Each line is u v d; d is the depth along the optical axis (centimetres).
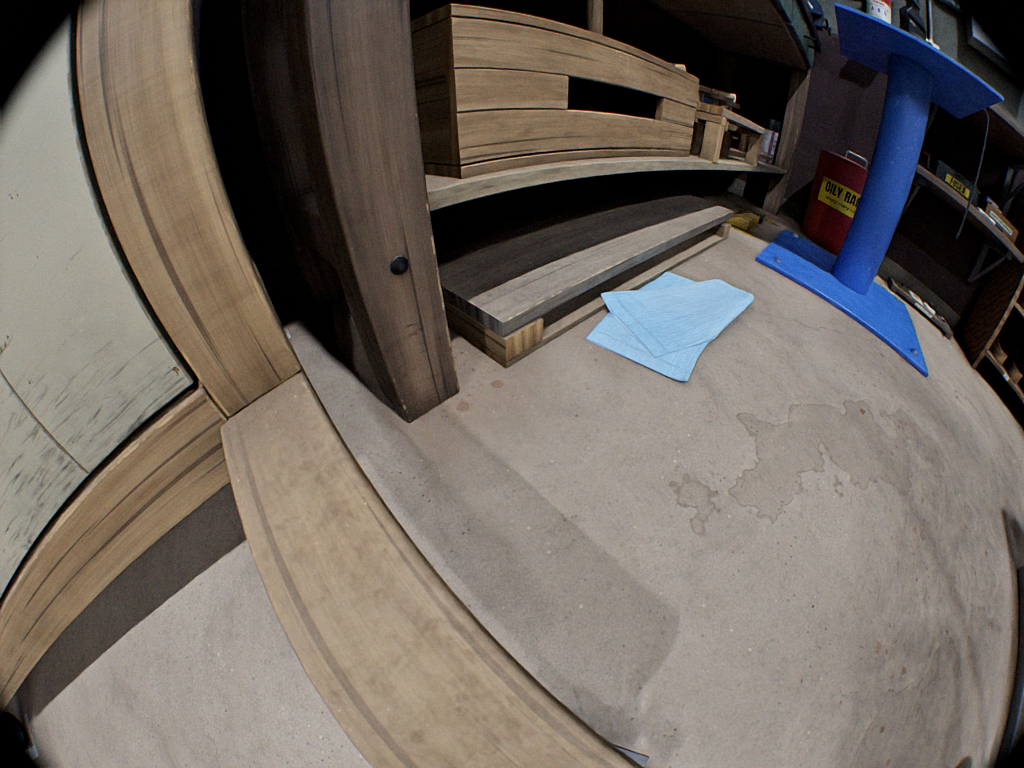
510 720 8.5
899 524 24.0
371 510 13.6
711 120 42.6
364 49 11.6
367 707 8.4
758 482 30.2
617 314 47.6
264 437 16.1
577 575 25.6
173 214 8.8
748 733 15.0
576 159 31.9
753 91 83.7
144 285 9.3
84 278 6.1
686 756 14.9
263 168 37.7
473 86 19.4
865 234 51.4
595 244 49.4
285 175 33.9
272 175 33.9
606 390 38.7
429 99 21.1
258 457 15.2
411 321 28.3
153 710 11.2
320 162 16.4
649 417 36.0
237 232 12.0
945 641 11.9
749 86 83.2
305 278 48.7
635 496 30.0
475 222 75.4
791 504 28.2
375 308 25.0
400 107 16.0
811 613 20.6
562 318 45.9
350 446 33.8
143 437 12.3
